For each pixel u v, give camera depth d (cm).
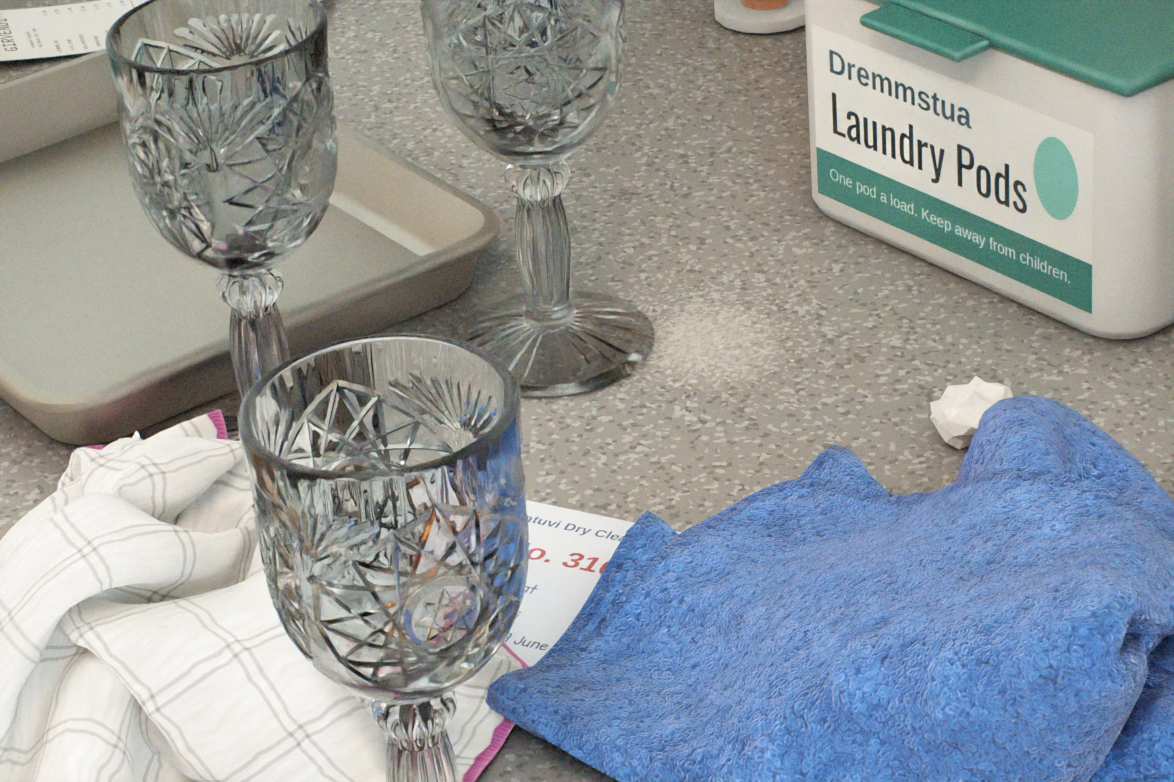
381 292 114.7
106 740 88.4
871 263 118.9
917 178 116.6
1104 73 106.8
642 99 132.7
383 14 142.5
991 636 86.1
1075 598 85.5
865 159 118.6
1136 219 109.6
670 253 120.7
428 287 116.9
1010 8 111.9
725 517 100.3
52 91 132.8
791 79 133.4
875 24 112.2
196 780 91.4
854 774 88.2
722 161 127.2
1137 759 87.5
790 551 98.3
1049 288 113.2
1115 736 86.6
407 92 135.0
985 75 111.7
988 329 113.9
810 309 116.1
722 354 113.7
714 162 127.1
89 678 89.6
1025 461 95.0
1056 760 85.5
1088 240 110.6
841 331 114.6
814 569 95.2
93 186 129.0
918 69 114.3
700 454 107.9
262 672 89.3
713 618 95.8
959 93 113.0
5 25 143.4
